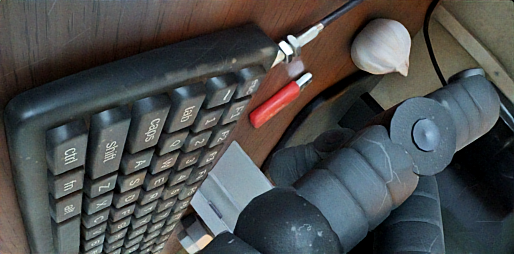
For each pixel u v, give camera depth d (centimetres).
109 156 15.2
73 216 17.6
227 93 17.5
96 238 21.6
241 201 33.8
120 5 12.1
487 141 31.7
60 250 19.4
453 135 6.8
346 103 46.8
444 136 6.8
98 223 20.0
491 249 36.2
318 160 10.4
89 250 22.6
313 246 5.9
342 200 6.2
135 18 13.2
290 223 5.9
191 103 16.1
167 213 26.5
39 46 10.8
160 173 20.3
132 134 15.5
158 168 19.3
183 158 20.5
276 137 41.9
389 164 6.4
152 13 13.6
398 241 6.7
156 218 25.8
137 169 17.8
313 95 38.5
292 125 40.9
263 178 31.6
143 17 13.4
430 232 6.7
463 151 33.9
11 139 11.7
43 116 11.5
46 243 19.0
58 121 12.2
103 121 13.4
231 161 33.2
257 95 27.9
